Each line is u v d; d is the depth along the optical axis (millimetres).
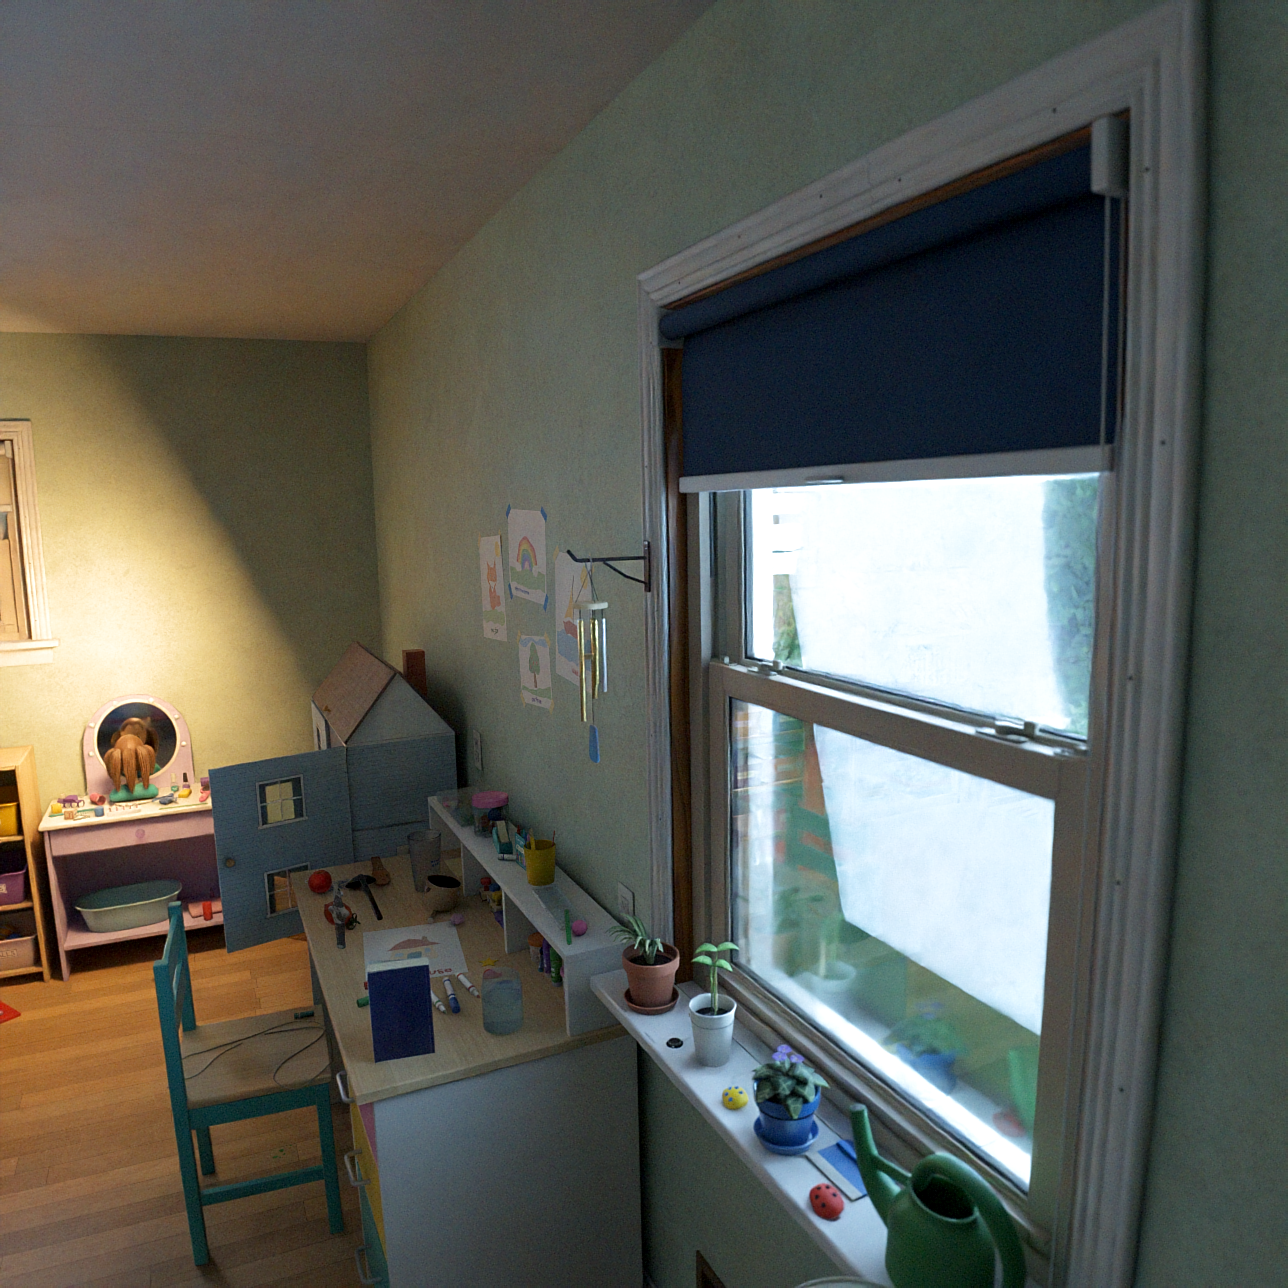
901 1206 1023
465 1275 1749
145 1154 2496
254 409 3871
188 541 3823
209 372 3781
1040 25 847
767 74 1244
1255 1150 744
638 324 1616
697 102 1413
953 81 951
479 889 2454
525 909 1973
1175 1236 816
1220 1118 772
